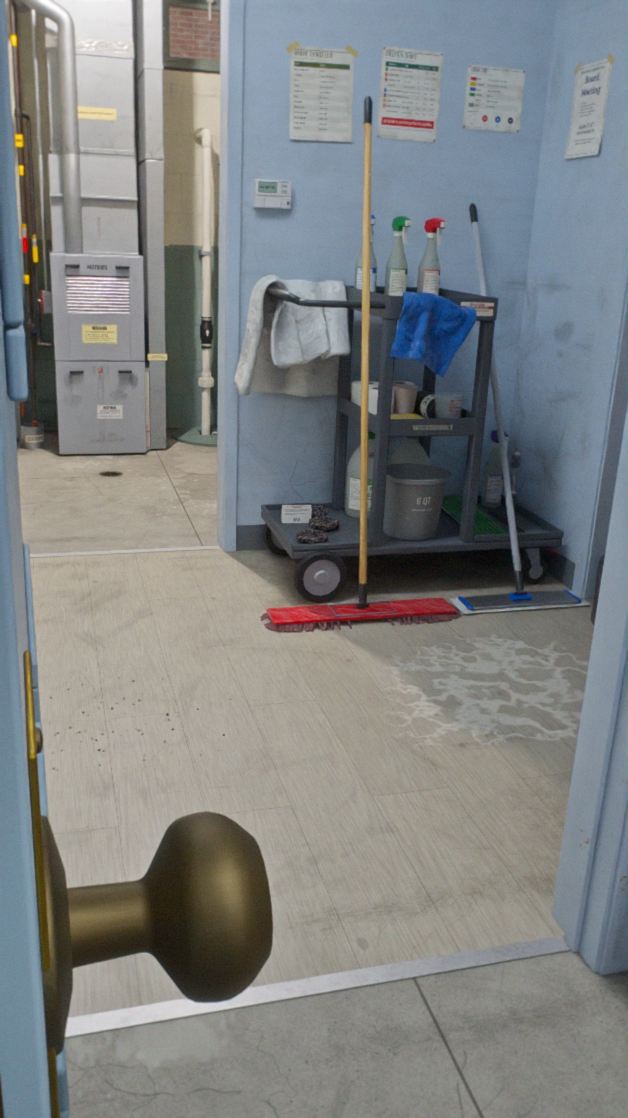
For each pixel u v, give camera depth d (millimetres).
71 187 4502
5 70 253
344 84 3129
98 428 4870
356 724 2343
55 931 242
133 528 3777
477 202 3376
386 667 2659
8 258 267
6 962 197
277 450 3484
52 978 239
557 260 3298
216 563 3424
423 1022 1464
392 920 1679
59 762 2124
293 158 3165
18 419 5060
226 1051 1397
